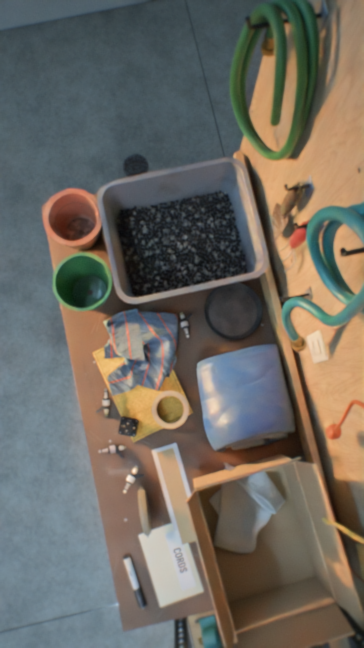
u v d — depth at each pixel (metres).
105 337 1.532
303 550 1.437
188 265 1.559
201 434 1.491
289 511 1.453
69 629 2.208
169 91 2.588
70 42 2.626
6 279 2.438
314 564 1.390
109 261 1.567
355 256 0.927
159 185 1.496
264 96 1.260
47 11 2.573
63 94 2.583
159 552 1.440
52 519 2.276
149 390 1.507
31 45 2.623
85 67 2.606
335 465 1.338
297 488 1.332
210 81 2.598
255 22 0.891
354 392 1.083
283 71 0.850
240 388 1.400
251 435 1.349
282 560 1.434
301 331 1.384
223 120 2.566
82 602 2.225
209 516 1.453
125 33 2.635
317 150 0.997
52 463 2.312
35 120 2.561
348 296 0.849
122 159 2.532
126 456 1.481
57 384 2.365
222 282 1.405
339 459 1.292
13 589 2.231
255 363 1.426
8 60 2.609
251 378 1.410
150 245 1.572
